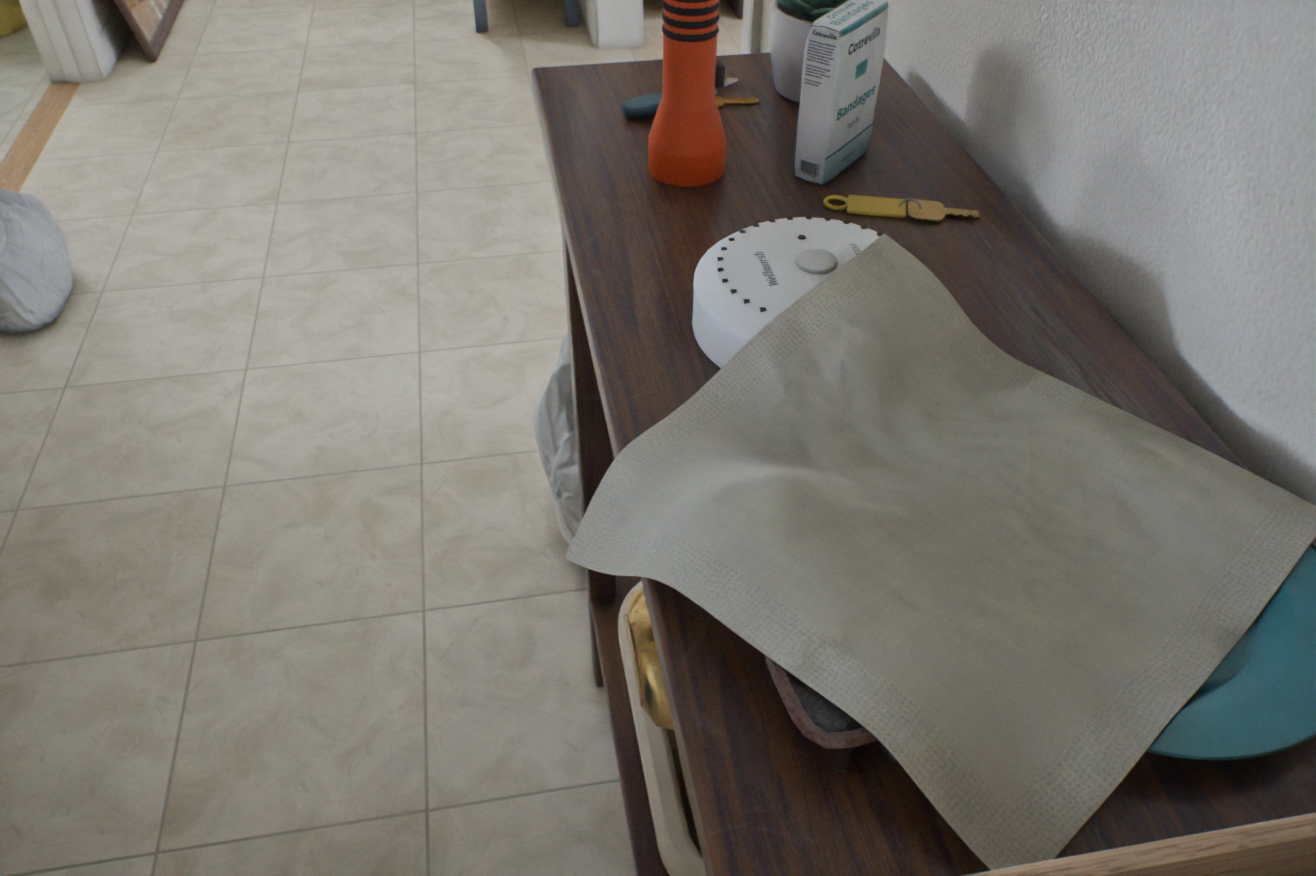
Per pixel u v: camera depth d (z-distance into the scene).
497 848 1.195
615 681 1.154
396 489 1.634
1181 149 0.561
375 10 3.210
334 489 1.634
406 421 1.757
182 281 2.074
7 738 1.299
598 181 0.719
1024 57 0.709
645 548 0.453
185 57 2.926
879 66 0.711
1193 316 0.567
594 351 0.579
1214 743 0.375
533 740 1.301
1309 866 0.333
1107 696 0.391
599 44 2.979
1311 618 0.420
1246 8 0.503
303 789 1.249
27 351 1.898
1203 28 0.534
